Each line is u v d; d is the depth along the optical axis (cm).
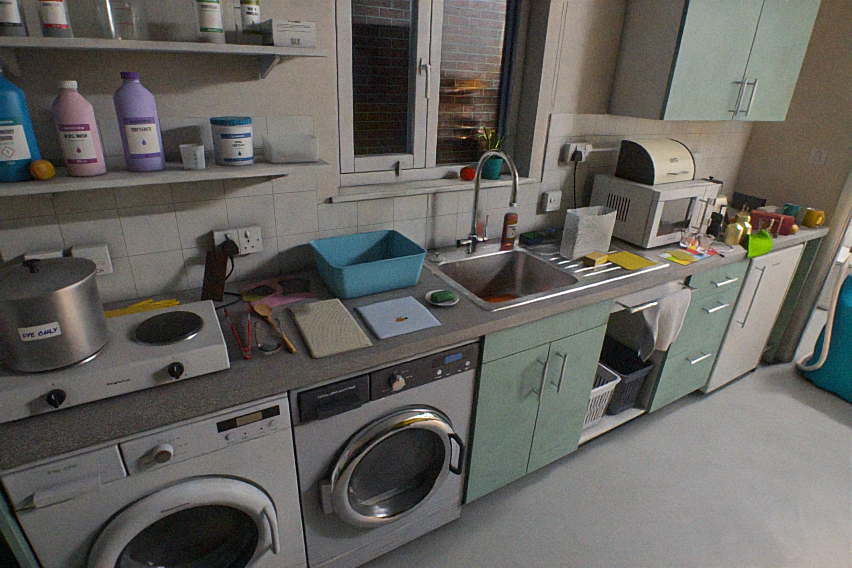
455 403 149.6
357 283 146.1
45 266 97.1
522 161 207.9
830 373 257.9
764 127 277.9
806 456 213.5
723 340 236.0
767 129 276.7
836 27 238.2
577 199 226.7
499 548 167.4
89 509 100.7
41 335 90.5
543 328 155.4
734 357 250.3
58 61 113.0
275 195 152.7
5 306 85.7
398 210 178.5
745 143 287.2
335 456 133.2
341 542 147.8
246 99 138.2
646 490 193.6
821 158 254.5
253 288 151.6
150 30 120.1
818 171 257.6
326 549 145.5
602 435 222.7
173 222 140.2
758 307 241.1
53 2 95.1
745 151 289.9
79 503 99.1
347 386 123.6
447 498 167.9
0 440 86.5
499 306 146.8
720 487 195.8
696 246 209.8
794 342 282.9
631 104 203.6
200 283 151.2
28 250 124.0
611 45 201.5
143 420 95.9
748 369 269.2
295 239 162.0
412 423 136.1
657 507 185.7
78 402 95.4
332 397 122.5
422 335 129.5
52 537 98.8
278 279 159.2
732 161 285.7
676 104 192.5
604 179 213.5
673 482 197.8
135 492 104.9
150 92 125.4
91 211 128.2
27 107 103.1
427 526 168.8
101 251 130.1
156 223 137.9
